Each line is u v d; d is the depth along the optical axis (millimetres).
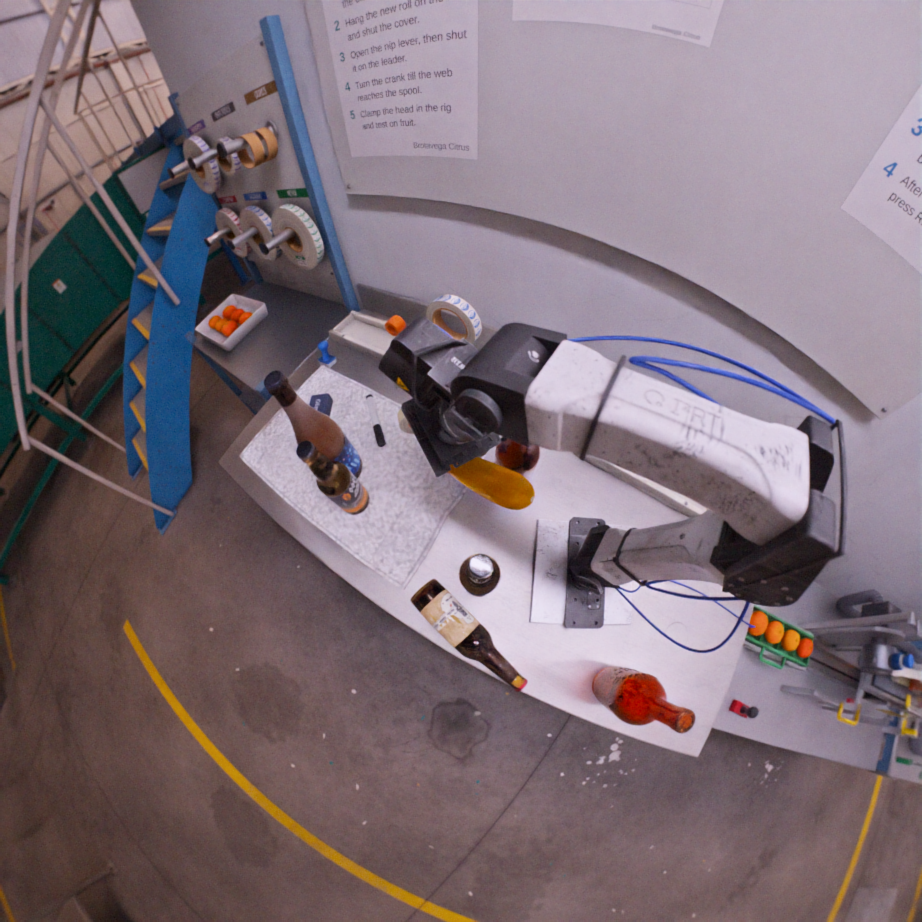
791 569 128
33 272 712
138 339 1251
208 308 2357
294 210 550
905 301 155
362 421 674
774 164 173
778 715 455
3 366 731
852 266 187
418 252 623
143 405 1340
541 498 603
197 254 974
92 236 996
